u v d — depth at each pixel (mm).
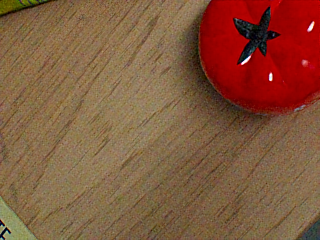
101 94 340
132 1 344
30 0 353
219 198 306
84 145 337
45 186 341
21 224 340
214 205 306
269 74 259
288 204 294
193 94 321
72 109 344
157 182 319
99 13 350
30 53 361
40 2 355
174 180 316
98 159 333
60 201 336
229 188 305
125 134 330
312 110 299
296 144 298
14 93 359
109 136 333
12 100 359
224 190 306
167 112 324
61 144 342
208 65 271
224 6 271
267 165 301
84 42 350
